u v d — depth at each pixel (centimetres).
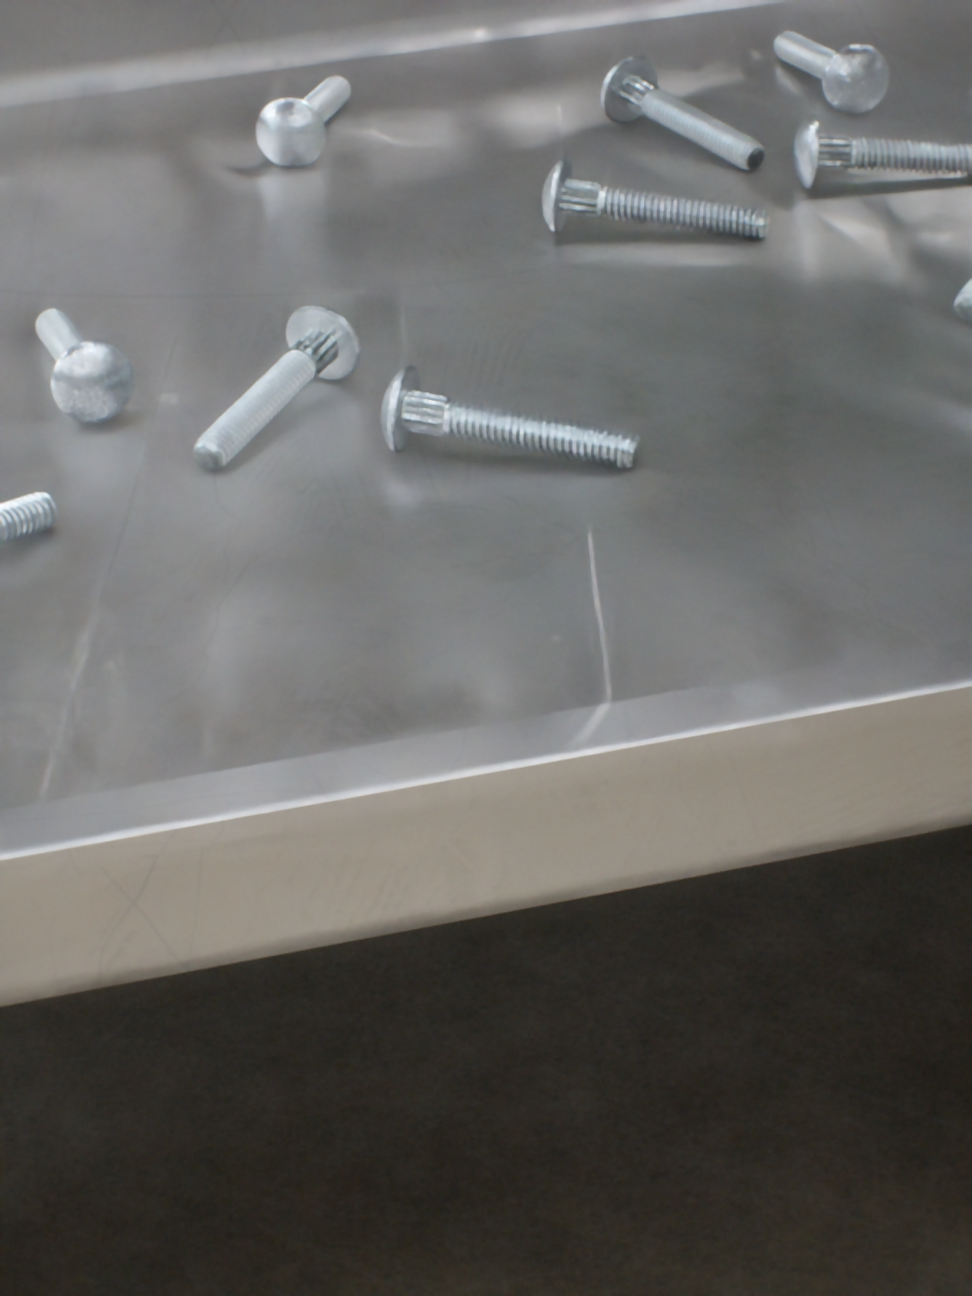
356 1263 60.2
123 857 40.4
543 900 43.4
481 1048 65.9
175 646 49.8
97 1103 64.9
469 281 61.7
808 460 54.3
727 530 52.2
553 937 69.2
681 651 48.8
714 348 58.4
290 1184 62.4
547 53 73.1
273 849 41.8
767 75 71.0
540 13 74.6
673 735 41.6
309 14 73.3
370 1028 66.7
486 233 63.8
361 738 47.1
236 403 55.8
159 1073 65.7
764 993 67.0
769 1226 60.5
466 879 42.8
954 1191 61.1
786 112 68.9
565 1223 60.9
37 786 46.4
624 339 59.0
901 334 58.5
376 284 61.9
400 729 47.3
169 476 55.0
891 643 48.7
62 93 72.3
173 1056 66.2
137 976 42.3
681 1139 62.9
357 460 55.2
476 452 55.2
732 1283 59.2
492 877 42.9
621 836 43.1
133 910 41.7
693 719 41.9
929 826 44.4
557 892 43.3
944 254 61.7
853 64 67.9
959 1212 60.6
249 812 40.6
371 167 67.3
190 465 55.4
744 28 73.9
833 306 59.8
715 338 58.8
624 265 62.0
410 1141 63.3
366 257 63.1
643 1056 65.3
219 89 72.1
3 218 66.0
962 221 63.1
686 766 42.8
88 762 46.9
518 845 42.7
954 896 69.7
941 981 67.0
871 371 57.2
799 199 64.5
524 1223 61.0
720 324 59.4
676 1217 60.9
